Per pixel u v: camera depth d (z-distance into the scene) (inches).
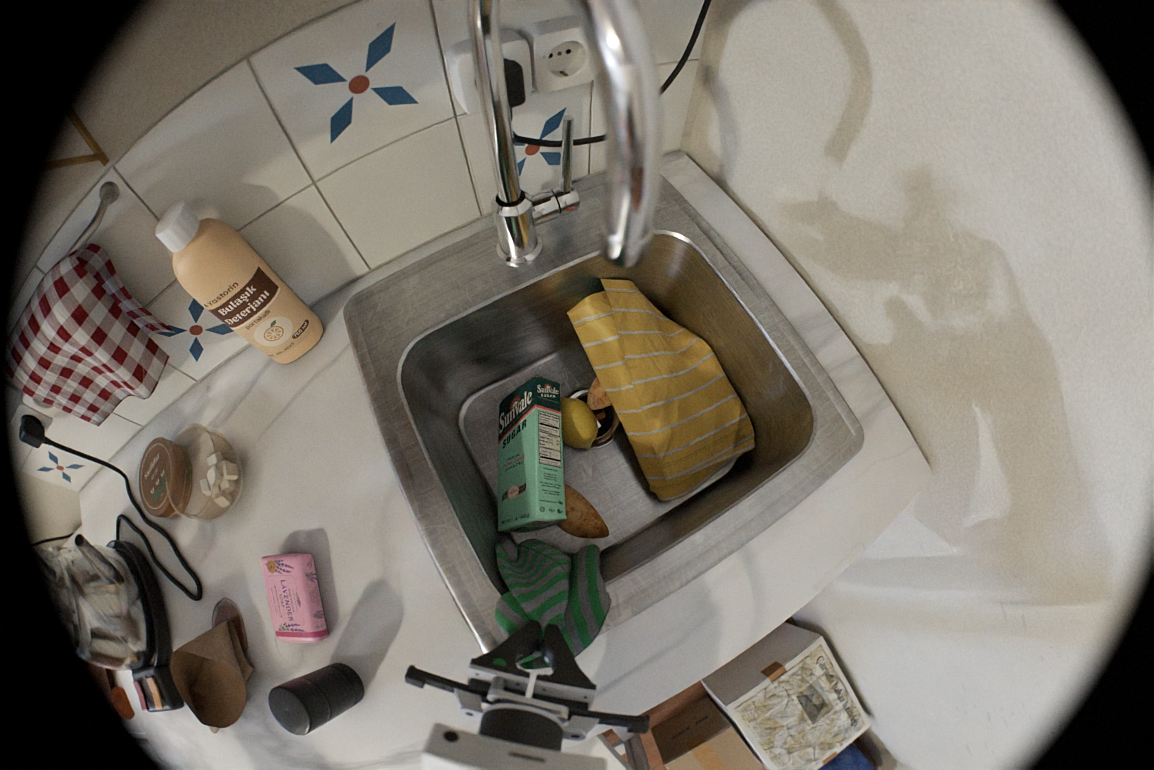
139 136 5.76
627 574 13.47
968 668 14.54
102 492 12.12
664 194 20.14
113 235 7.07
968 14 5.30
